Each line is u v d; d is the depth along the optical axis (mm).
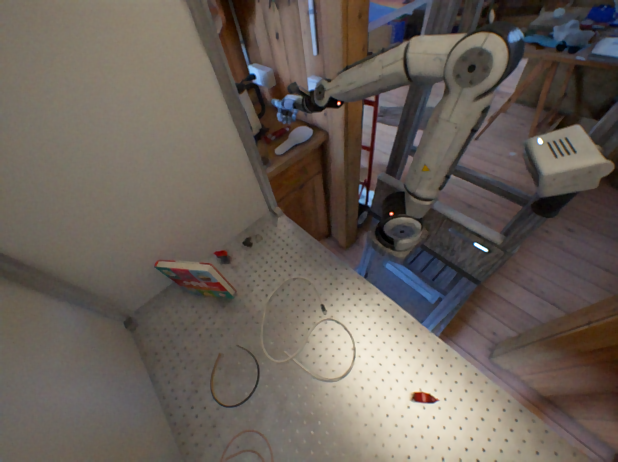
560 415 1094
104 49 445
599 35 1652
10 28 366
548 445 507
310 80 933
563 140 437
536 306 1378
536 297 1406
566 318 868
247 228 972
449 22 583
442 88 2972
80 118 473
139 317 798
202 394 643
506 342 1194
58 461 352
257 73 1153
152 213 675
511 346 1112
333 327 704
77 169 511
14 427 336
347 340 678
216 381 657
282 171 1078
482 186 728
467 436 531
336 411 586
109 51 451
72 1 392
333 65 835
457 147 514
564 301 1375
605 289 1385
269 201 938
